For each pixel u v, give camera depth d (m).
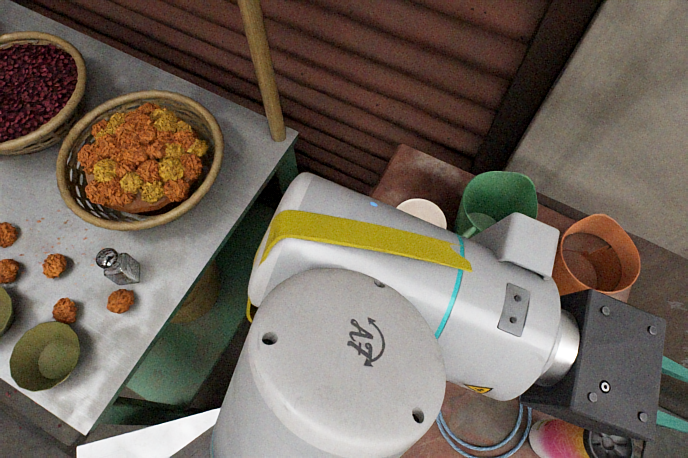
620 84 0.567
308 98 1.037
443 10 0.671
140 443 0.833
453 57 0.735
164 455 0.825
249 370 0.199
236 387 0.220
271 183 1.576
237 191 0.919
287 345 0.199
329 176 1.308
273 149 0.961
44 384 0.744
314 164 1.308
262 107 1.194
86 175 0.838
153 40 1.183
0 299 0.815
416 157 0.874
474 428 0.679
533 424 0.642
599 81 0.577
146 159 0.808
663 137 0.600
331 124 1.090
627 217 0.761
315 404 0.184
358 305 0.229
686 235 0.728
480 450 0.662
